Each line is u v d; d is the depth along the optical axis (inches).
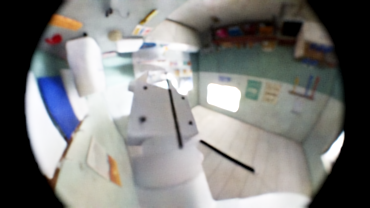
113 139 33.80
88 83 9.60
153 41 40.89
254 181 25.87
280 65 37.15
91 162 9.89
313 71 17.91
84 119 13.97
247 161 38.42
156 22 10.58
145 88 3.56
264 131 58.26
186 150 2.51
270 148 41.02
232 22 41.60
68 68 9.18
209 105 105.36
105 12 4.31
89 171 7.87
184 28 50.73
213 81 89.70
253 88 60.09
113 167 18.31
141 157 2.04
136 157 2.10
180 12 34.93
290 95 36.78
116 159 24.76
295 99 33.95
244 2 19.27
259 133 57.70
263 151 41.05
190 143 59.24
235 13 30.38
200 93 110.24
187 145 57.59
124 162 31.42
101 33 8.01
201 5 28.15
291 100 36.77
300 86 28.88
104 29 7.42
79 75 7.85
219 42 54.48
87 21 3.87
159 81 67.16
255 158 38.49
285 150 33.95
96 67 11.03
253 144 49.15
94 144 14.83
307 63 20.10
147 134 2.49
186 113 4.37
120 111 51.09
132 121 2.40
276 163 29.34
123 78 47.14
